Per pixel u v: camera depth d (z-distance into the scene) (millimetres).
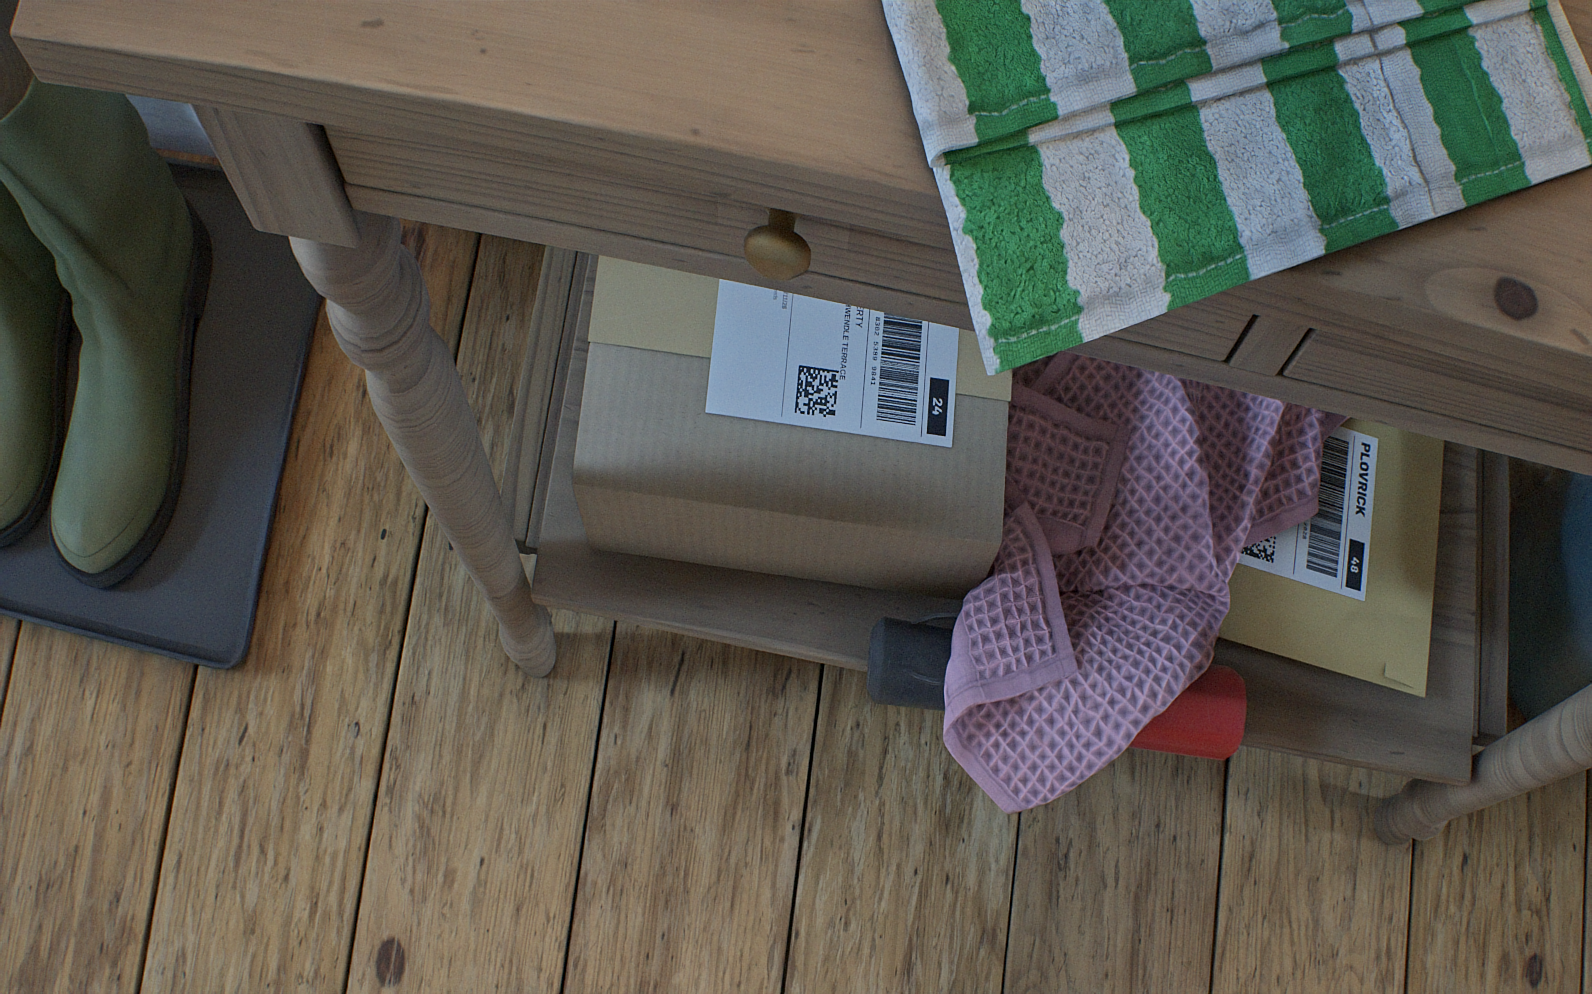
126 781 1118
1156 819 1175
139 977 1089
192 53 391
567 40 399
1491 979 1163
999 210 394
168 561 1156
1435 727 1000
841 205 410
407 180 502
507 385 1217
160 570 1154
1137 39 404
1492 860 1186
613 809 1146
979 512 895
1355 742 993
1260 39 407
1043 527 972
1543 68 418
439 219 523
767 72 401
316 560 1172
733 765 1160
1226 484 983
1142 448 971
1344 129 407
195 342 1201
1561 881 1186
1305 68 408
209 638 1145
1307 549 990
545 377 1027
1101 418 997
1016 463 986
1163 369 532
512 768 1146
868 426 901
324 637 1158
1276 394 532
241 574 1159
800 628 983
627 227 508
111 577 1128
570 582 979
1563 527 1103
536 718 1157
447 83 394
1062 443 989
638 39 401
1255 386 530
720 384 901
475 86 394
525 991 1108
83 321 1076
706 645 1181
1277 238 397
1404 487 1009
